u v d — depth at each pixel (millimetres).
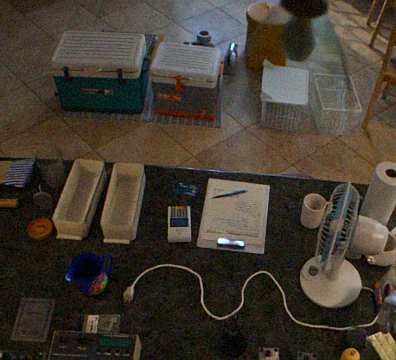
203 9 3944
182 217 1638
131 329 1443
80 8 3739
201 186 1750
